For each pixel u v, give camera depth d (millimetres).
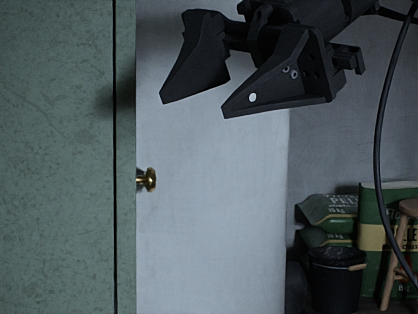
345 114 4708
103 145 886
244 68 1397
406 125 4749
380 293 4246
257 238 1439
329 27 775
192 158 1409
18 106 873
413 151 4768
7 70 867
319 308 4051
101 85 877
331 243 4378
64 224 893
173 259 1433
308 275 4598
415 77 4717
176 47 1386
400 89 4719
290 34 712
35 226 891
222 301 1449
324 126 4705
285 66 710
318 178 4743
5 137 876
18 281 897
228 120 1406
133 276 908
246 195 1425
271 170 1424
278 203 1435
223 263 1441
